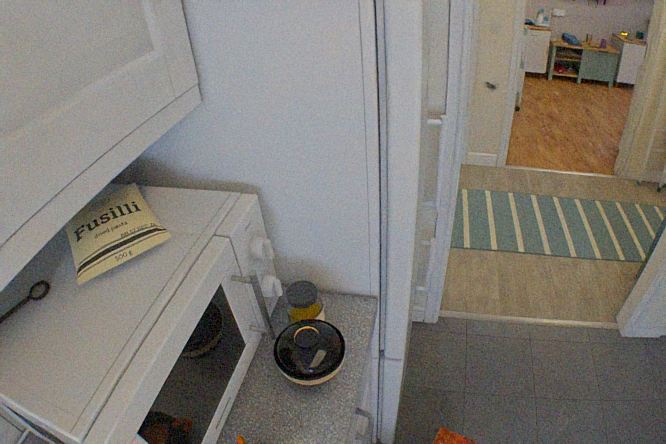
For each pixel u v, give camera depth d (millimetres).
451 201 1377
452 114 1181
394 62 518
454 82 1118
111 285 517
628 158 2478
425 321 1808
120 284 517
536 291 1873
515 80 2417
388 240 719
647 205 2301
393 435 1263
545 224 2269
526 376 1510
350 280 806
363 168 636
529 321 1733
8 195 302
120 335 445
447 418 1419
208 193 685
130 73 447
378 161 626
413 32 486
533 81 4299
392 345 913
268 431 596
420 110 559
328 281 824
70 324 461
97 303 490
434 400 1490
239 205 650
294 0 496
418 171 624
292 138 634
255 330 674
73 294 506
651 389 1323
